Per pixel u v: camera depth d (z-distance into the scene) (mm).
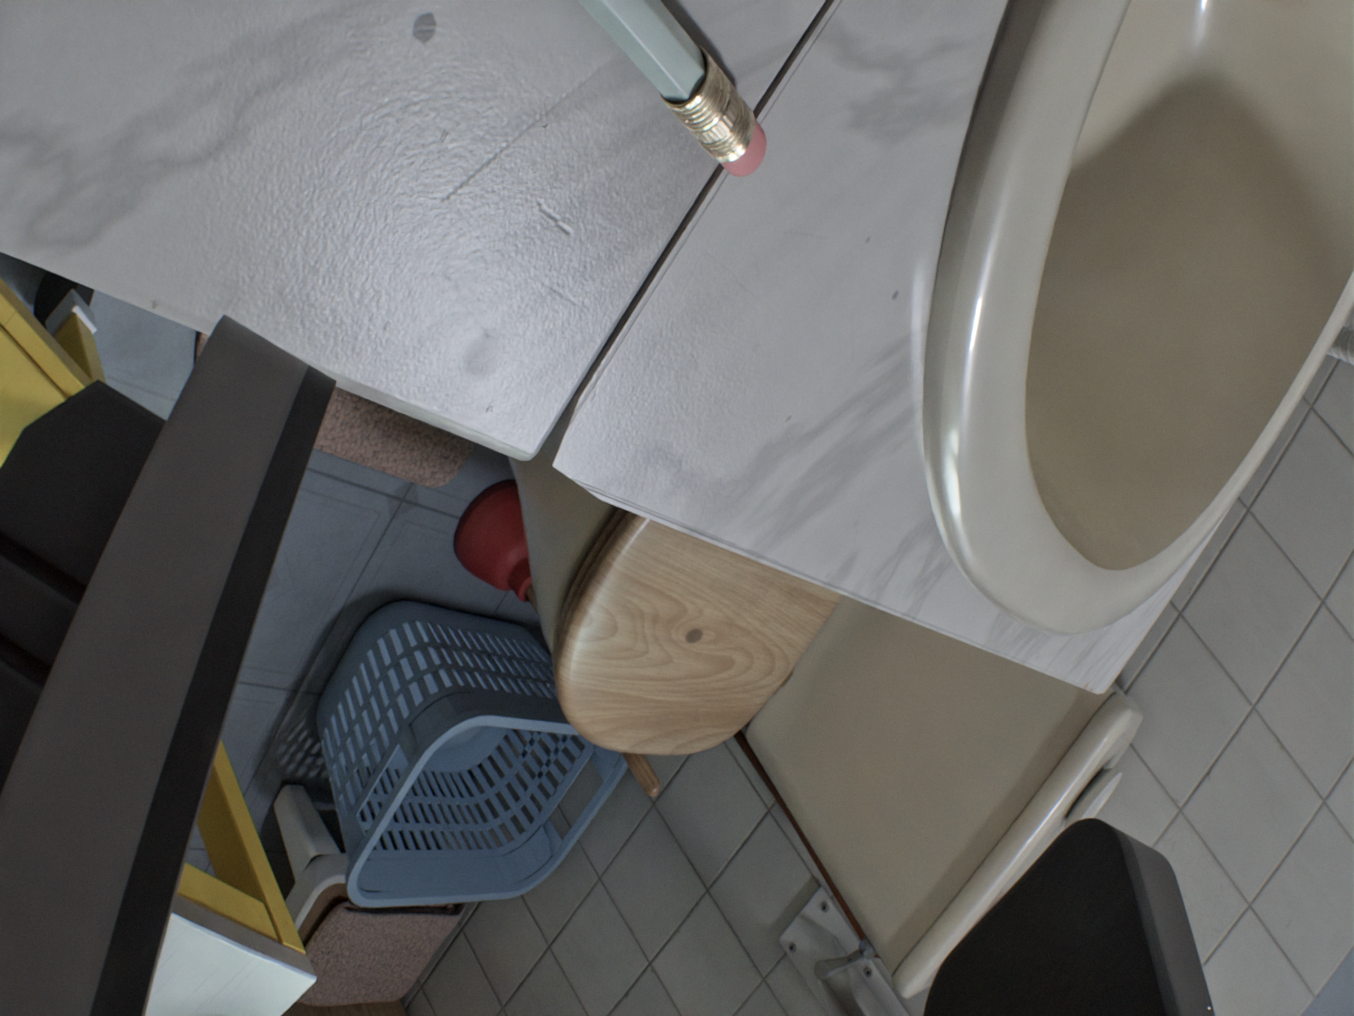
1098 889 69
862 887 1368
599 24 150
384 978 1788
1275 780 1257
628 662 1093
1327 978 1171
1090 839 72
